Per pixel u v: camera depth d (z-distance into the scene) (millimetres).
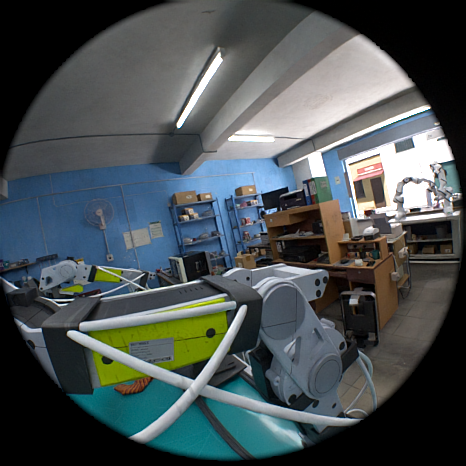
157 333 115
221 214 4419
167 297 157
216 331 130
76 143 2344
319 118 3318
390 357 1502
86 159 2862
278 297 145
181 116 2351
